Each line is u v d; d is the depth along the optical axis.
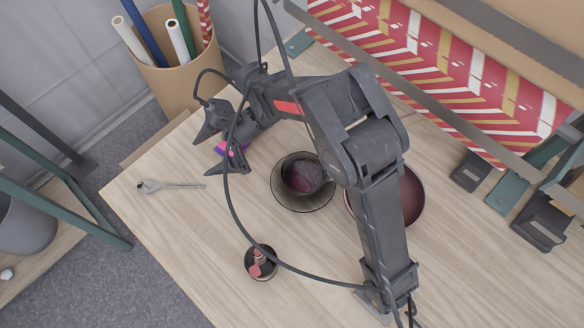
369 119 0.414
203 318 1.485
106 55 1.599
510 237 0.717
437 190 0.761
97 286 1.550
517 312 0.663
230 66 1.985
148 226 0.753
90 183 1.740
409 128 0.821
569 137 0.574
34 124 1.443
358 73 0.397
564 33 0.436
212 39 1.388
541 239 0.682
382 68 0.677
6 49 1.278
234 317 0.678
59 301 1.531
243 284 0.701
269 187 0.777
